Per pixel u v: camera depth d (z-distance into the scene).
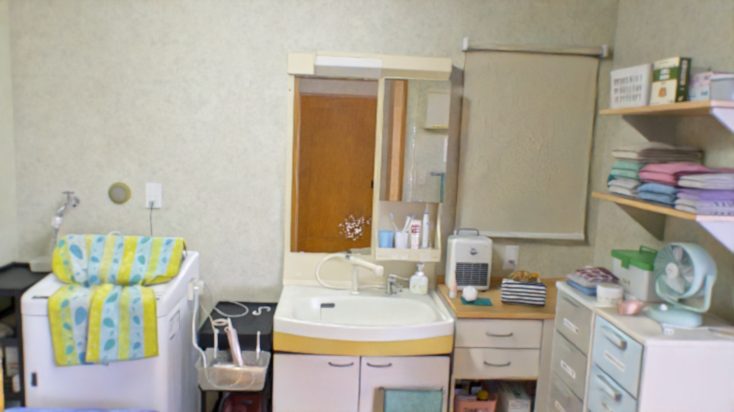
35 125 2.563
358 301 2.581
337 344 2.206
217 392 2.784
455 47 2.626
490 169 2.691
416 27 2.603
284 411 2.333
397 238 2.638
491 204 2.711
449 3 2.598
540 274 2.800
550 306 2.461
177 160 2.621
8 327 2.236
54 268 2.243
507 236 2.726
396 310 2.580
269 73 2.593
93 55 2.537
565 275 2.808
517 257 2.772
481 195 2.704
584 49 2.604
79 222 2.633
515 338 2.368
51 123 2.566
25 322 2.055
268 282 2.724
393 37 2.603
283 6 2.556
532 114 2.669
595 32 2.655
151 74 2.563
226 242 2.686
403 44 2.610
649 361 1.664
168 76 2.568
